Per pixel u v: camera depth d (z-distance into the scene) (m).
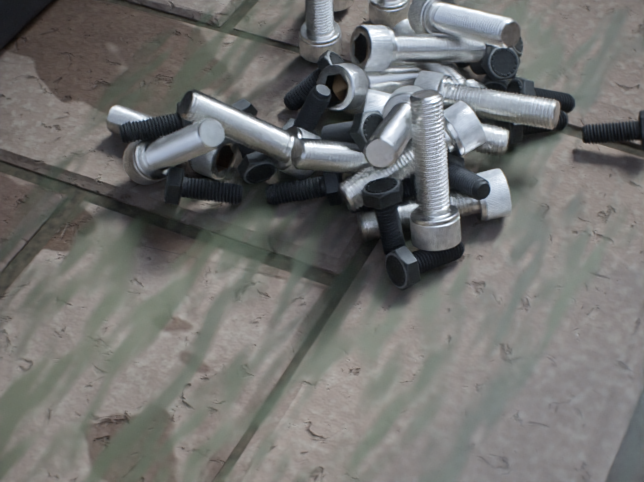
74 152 0.501
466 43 0.497
